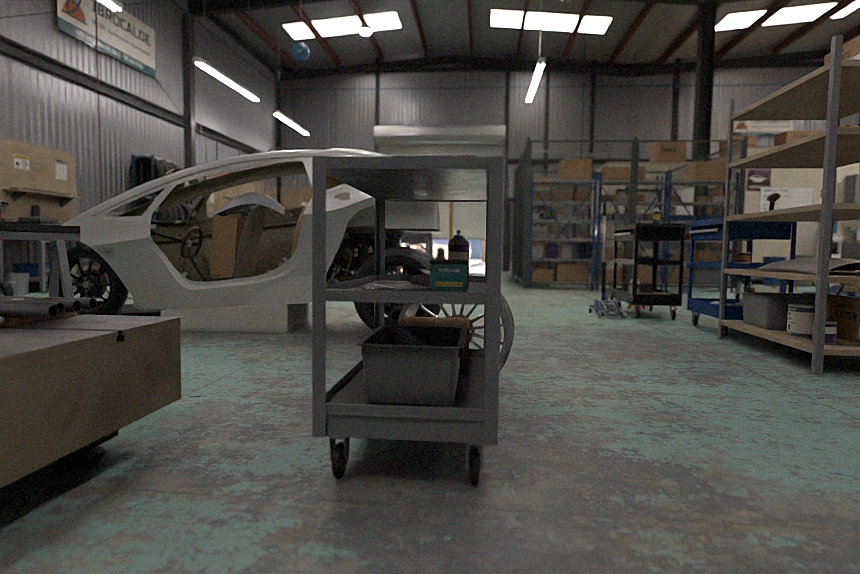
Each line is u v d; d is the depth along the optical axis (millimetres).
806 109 3631
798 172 11067
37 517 1272
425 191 1928
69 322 1630
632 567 1105
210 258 4615
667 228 5101
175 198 4574
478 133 15551
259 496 1395
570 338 3984
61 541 1171
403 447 1753
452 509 1341
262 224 4340
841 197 11026
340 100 16361
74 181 8396
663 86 15525
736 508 1368
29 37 7607
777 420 2095
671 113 15553
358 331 4169
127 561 1101
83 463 1588
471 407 1509
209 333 3971
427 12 13365
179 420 1991
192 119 11560
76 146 8517
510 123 15987
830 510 1364
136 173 9811
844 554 1165
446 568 1093
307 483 1476
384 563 1107
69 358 1309
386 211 3910
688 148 15573
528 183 8886
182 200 4570
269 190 16058
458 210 16156
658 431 1946
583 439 1852
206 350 3326
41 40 7806
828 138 2817
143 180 10020
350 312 5384
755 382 2707
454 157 1373
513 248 12404
